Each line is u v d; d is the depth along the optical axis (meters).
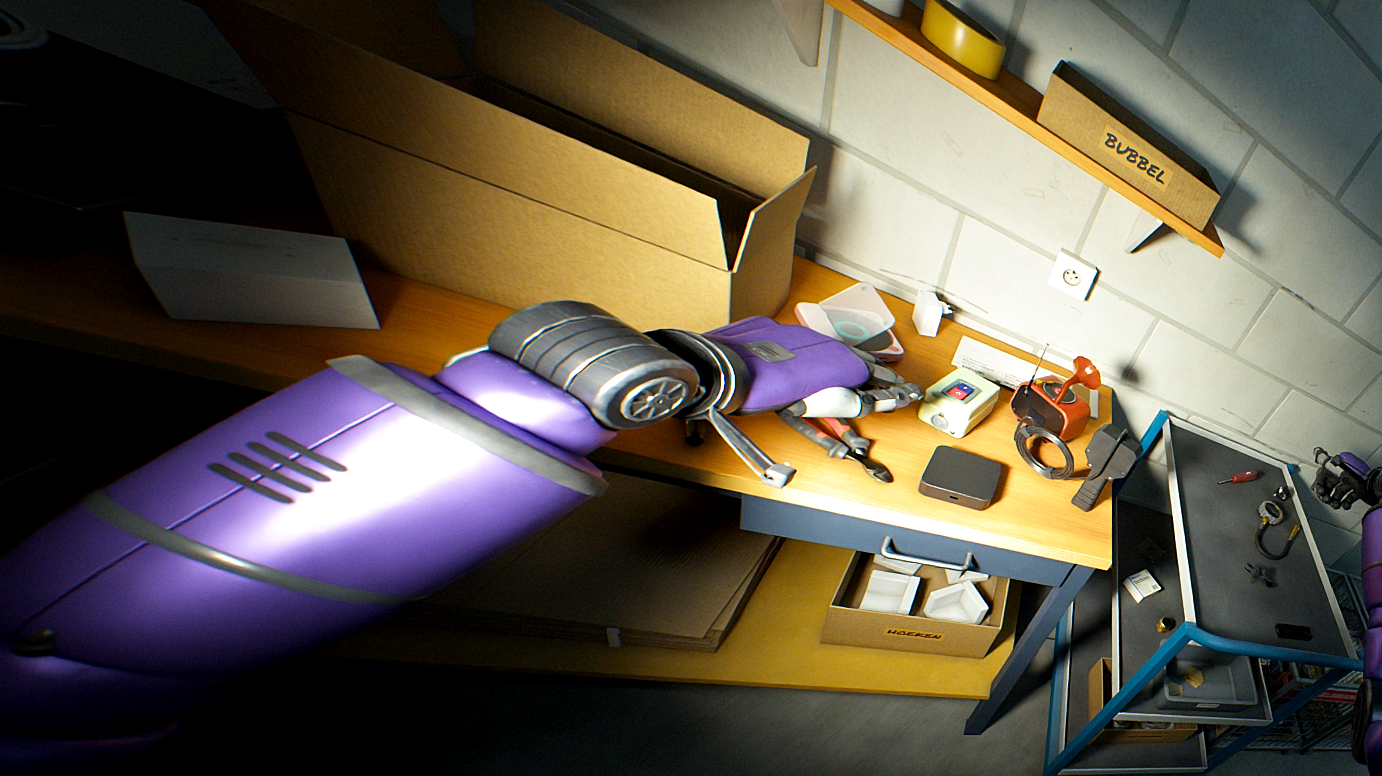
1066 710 1.398
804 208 0.967
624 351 0.415
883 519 0.765
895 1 0.683
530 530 0.401
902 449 0.844
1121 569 1.426
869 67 0.851
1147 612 1.377
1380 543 0.866
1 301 0.422
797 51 0.783
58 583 0.272
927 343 1.055
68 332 0.435
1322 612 1.257
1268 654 0.906
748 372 0.535
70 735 0.284
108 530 0.281
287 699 0.842
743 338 0.575
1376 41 0.966
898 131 0.916
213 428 0.309
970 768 1.338
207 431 0.308
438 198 0.558
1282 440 1.656
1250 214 1.141
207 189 0.519
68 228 0.452
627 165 0.547
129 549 0.282
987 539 0.841
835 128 0.896
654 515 1.043
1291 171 1.096
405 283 0.594
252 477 0.303
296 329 0.514
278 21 0.435
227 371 0.476
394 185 0.543
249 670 0.322
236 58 0.645
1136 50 0.905
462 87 0.632
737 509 1.140
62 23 0.565
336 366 0.330
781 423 0.751
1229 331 1.338
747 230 0.645
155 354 0.457
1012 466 0.964
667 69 0.695
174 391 0.837
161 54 0.601
